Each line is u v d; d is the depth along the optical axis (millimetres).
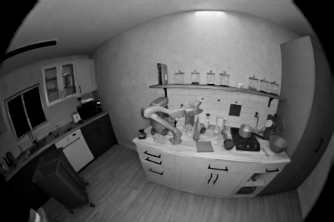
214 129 994
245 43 647
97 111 1846
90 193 999
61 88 1098
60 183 482
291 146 388
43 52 464
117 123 2022
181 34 901
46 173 461
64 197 486
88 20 526
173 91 1244
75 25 478
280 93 628
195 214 817
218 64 902
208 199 991
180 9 694
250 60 709
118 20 779
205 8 604
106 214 749
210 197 1013
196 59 979
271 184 532
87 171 1422
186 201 1025
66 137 1116
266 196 628
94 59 1605
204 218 735
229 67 861
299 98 306
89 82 1679
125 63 1357
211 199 979
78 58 1440
